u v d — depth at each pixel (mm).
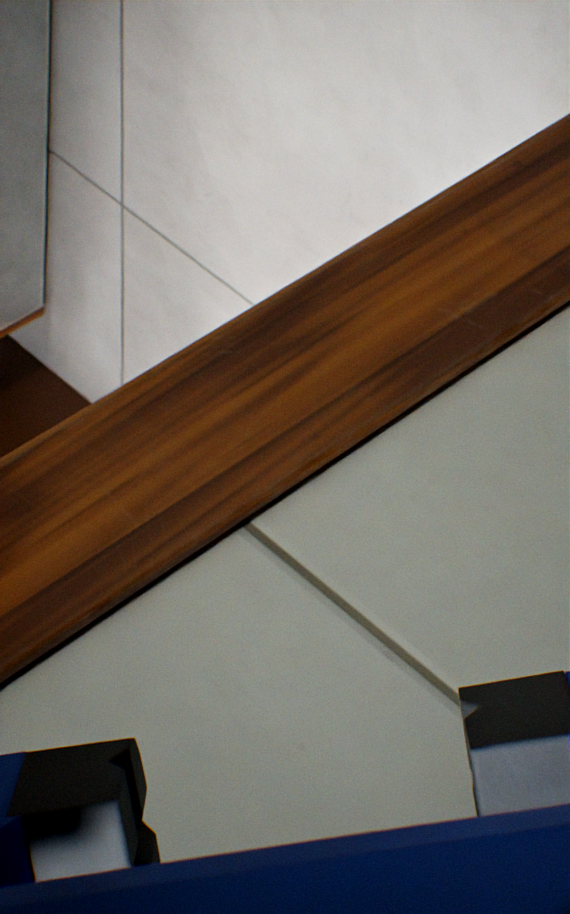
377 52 1710
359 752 611
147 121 2001
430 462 690
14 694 617
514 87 1613
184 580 650
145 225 2092
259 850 144
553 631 645
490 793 178
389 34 1689
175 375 700
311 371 705
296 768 606
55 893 142
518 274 744
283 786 601
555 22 1549
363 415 693
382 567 658
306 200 1876
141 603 643
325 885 136
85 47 2017
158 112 1980
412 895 133
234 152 1921
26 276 2240
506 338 725
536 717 181
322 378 703
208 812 594
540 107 1603
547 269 747
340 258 752
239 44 1839
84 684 621
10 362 2390
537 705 183
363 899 133
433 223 760
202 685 623
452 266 745
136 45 1954
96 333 2270
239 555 658
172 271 2097
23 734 608
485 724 181
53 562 643
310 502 675
